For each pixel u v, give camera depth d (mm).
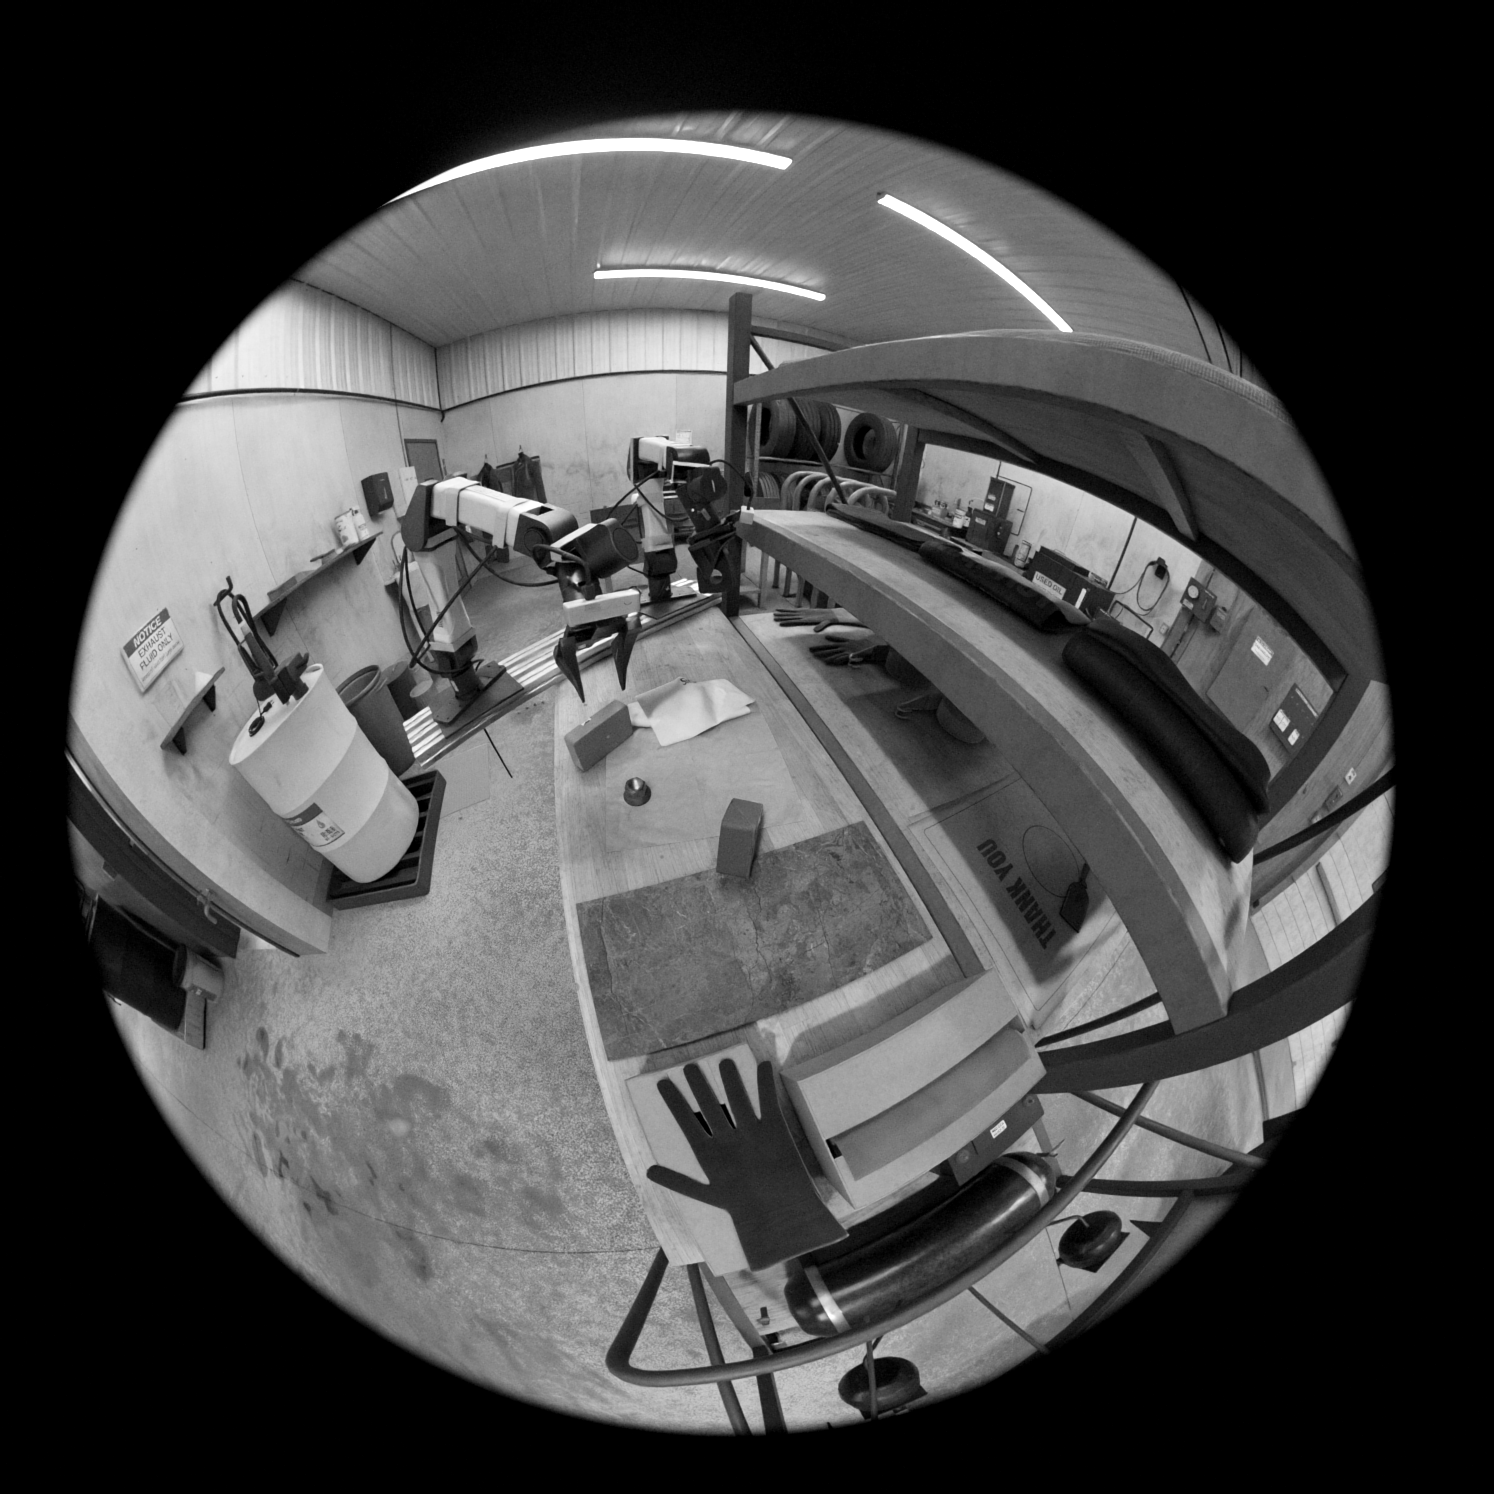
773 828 536
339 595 1347
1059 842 535
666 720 662
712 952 413
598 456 3545
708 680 775
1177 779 221
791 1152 211
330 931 1022
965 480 3116
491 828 1523
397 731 1602
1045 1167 340
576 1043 974
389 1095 646
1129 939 1083
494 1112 743
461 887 1311
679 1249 163
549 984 1102
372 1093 618
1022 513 2640
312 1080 508
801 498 4406
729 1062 274
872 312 1791
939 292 981
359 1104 556
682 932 428
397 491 1726
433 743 581
